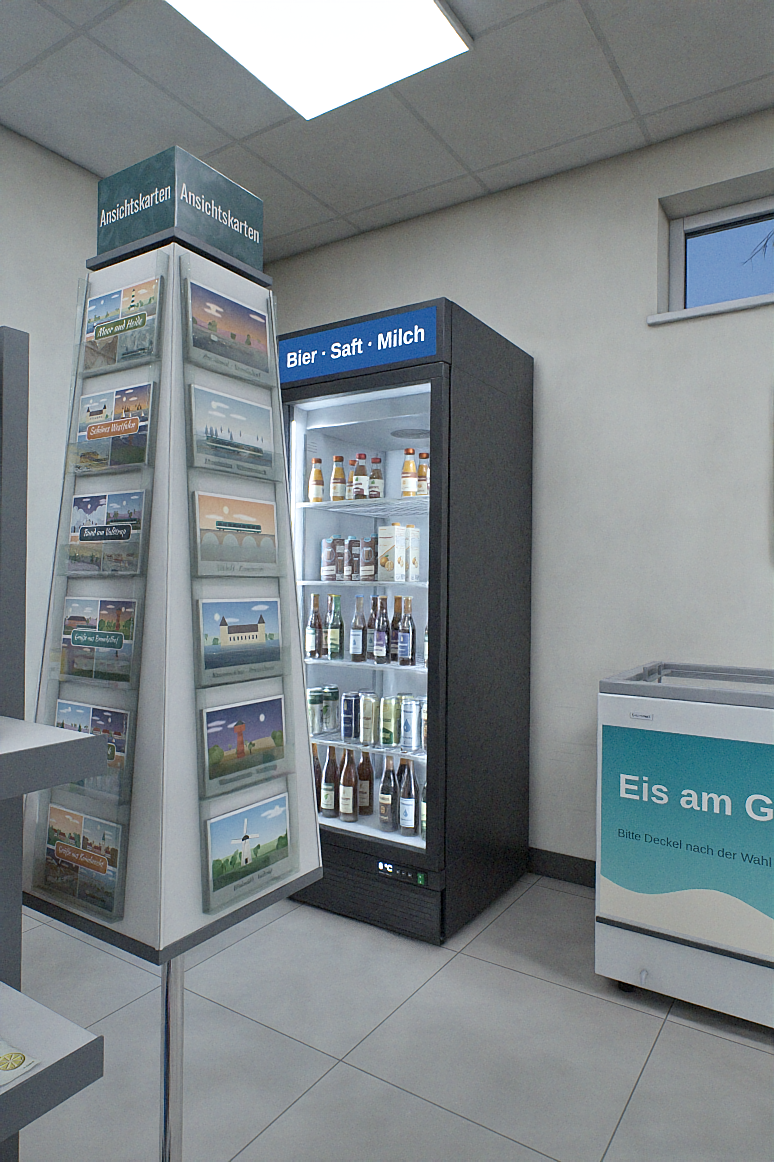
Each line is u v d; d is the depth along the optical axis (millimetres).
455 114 2441
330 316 3382
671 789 1894
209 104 2403
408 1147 1444
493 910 2491
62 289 2720
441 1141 1461
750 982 1790
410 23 2007
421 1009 1910
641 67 2209
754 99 2348
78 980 2029
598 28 2055
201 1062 1691
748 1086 1631
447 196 2961
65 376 2733
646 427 2596
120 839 862
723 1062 1712
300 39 2071
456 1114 1535
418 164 2736
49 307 2677
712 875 1838
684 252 2731
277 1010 1898
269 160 2721
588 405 2712
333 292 3373
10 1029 685
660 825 1908
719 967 1828
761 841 1779
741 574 2424
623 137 2556
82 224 2787
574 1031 1824
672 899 1890
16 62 2217
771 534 2376
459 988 2011
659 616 2566
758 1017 1779
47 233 2668
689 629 2511
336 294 3364
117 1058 1702
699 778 1857
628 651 2624
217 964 2122
